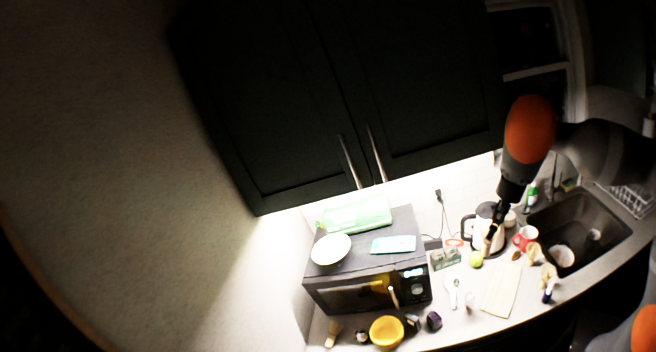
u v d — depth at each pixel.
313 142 0.613
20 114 0.107
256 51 0.511
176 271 0.400
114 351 0.180
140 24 0.384
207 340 0.394
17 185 0.104
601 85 0.570
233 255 0.598
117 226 0.295
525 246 0.689
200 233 0.508
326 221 0.885
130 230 0.321
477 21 0.400
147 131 0.412
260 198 0.716
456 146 0.558
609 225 0.526
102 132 0.292
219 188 0.626
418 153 0.582
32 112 0.133
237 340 0.479
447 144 0.559
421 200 1.016
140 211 0.357
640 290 0.451
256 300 0.618
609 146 0.205
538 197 0.894
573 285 0.458
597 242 0.561
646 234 0.312
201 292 0.443
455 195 0.982
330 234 0.905
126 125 0.354
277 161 0.654
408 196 1.015
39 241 0.130
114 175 0.311
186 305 0.388
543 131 0.319
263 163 0.663
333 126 0.578
